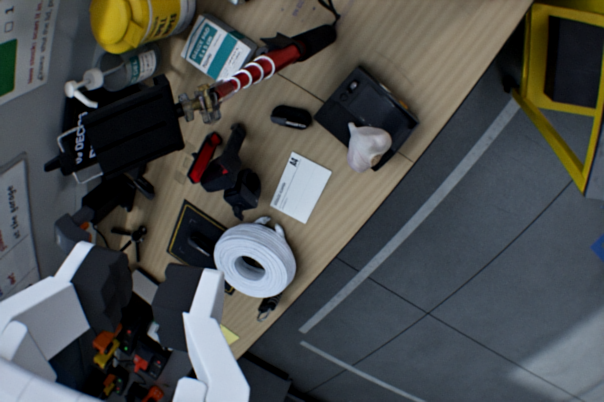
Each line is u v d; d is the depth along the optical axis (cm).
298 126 58.5
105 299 7.9
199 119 66.2
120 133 20.5
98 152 20.4
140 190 79.1
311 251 73.5
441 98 51.0
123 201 83.1
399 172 59.2
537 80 95.8
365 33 49.9
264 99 60.3
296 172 65.2
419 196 154.6
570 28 75.9
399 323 196.6
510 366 189.6
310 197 66.8
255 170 68.0
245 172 65.0
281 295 81.5
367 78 50.0
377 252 176.3
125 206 83.8
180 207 79.2
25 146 53.5
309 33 41.4
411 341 201.6
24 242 65.7
